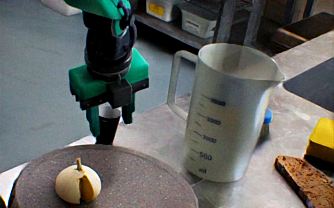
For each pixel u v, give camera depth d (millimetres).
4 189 995
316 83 1650
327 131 1226
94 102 989
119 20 894
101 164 1005
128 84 974
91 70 967
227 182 1105
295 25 3336
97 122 1041
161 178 998
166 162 1129
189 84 3357
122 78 983
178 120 1261
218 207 1041
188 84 3356
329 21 3483
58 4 3887
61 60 3365
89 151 1031
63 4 3860
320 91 1696
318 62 1619
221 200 1058
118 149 1047
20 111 2869
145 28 3911
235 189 1091
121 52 941
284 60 1597
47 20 3784
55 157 1002
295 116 1351
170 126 1237
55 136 2740
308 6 3707
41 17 3808
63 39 3592
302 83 1578
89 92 969
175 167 1120
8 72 3163
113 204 925
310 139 1195
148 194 958
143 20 3610
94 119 1034
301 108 1387
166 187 980
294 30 3271
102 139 1080
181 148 1175
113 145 1149
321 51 1685
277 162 1160
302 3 3815
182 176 1100
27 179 942
